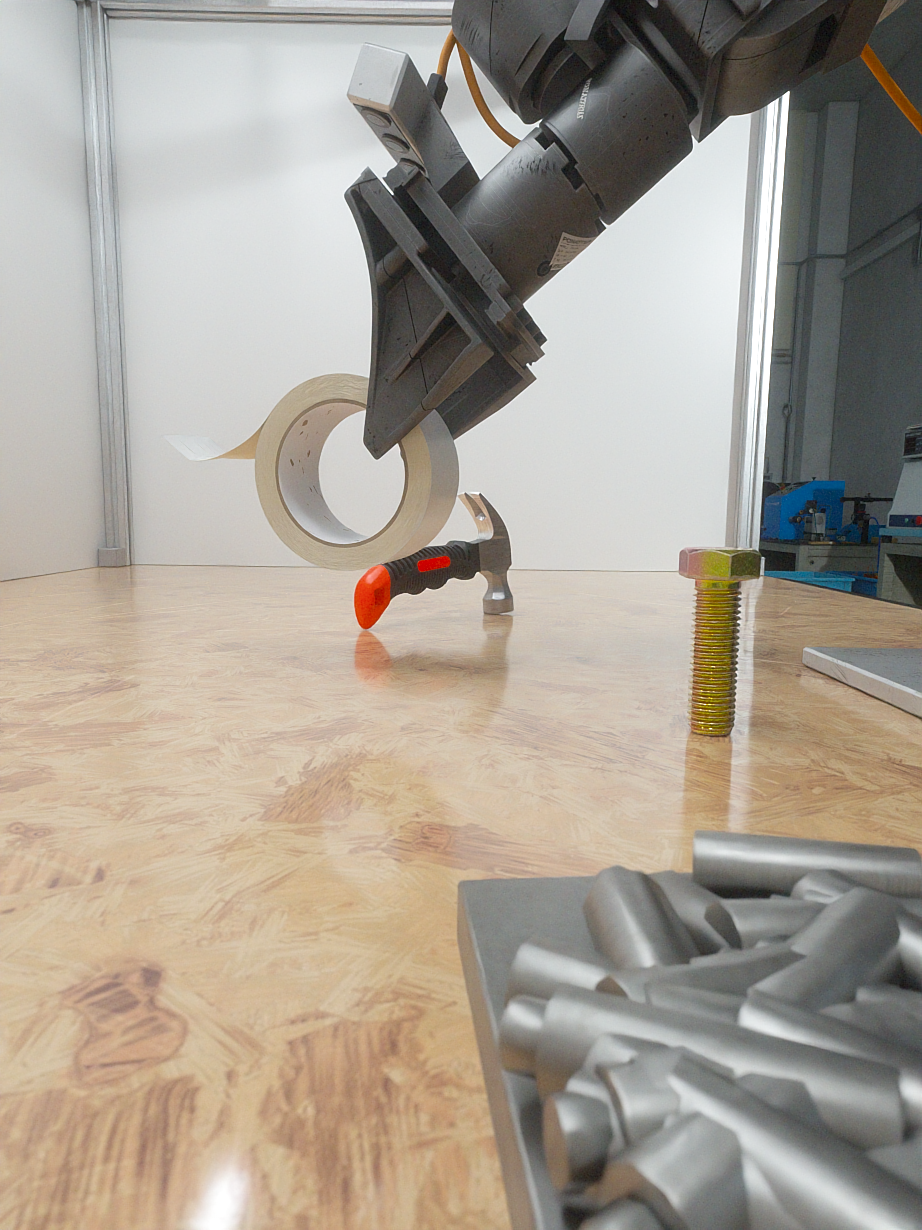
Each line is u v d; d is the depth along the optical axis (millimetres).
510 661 471
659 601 800
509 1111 101
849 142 5832
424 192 374
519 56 367
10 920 172
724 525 1198
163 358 1174
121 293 1157
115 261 1137
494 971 130
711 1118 81
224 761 279
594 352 1168
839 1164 74
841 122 5816
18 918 173
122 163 1142
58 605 708
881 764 286
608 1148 82
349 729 321
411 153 410
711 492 1192
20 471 955
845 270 5857
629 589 922
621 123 356
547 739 311
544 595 844
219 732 315
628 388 1174
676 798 249
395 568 589
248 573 1078
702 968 108
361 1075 126
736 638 314
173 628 583
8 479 931
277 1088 123
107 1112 118
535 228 373
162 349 1173
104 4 1092
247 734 313
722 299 1158
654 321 1162
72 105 1078
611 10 360
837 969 110
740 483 1170
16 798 243
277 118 1133
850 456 5805
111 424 1164
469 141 1134
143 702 362
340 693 384
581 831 222
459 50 417
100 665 445
